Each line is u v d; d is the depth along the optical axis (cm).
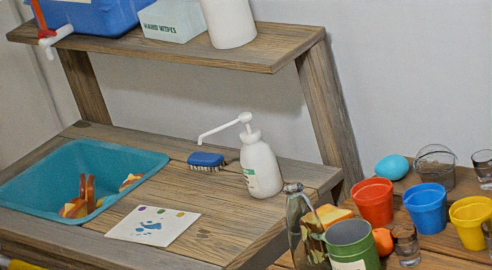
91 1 299.3
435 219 246.6
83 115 353.8
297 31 278.2
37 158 338.9
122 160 329.2
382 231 245.8
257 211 280.1
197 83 328.8
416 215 246.7
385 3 267.4
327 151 288.6
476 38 256.1
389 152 291.3
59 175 337.8
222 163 304.1
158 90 342.0
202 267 264.7
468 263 236.5
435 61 266.6
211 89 326.1
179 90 335.5
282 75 303.3
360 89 287.0
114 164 332.6
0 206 318.0
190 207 290.3
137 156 323.7
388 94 281.2
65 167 339.1
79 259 286.9
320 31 275.6
